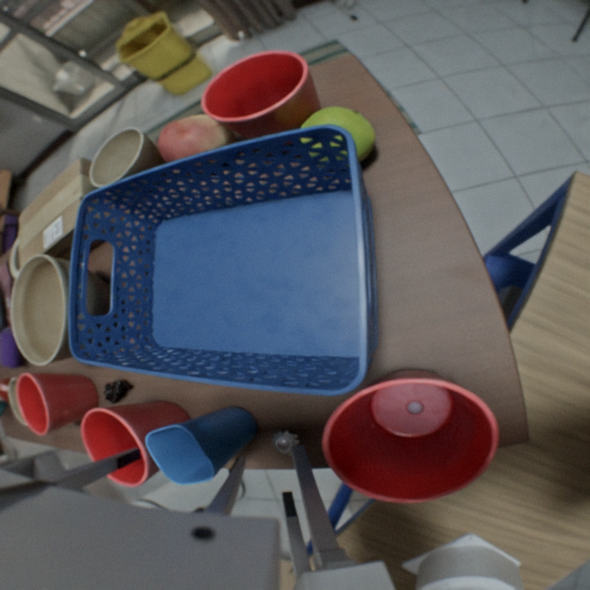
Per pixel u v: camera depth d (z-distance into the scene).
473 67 0.840
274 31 1.202
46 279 0.369
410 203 0.261
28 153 1.831
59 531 0.050
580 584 0.511
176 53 1.076
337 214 0.281
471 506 0.291
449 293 0.247
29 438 0.527
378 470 0.195
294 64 0.221
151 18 1.024
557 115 0.731
